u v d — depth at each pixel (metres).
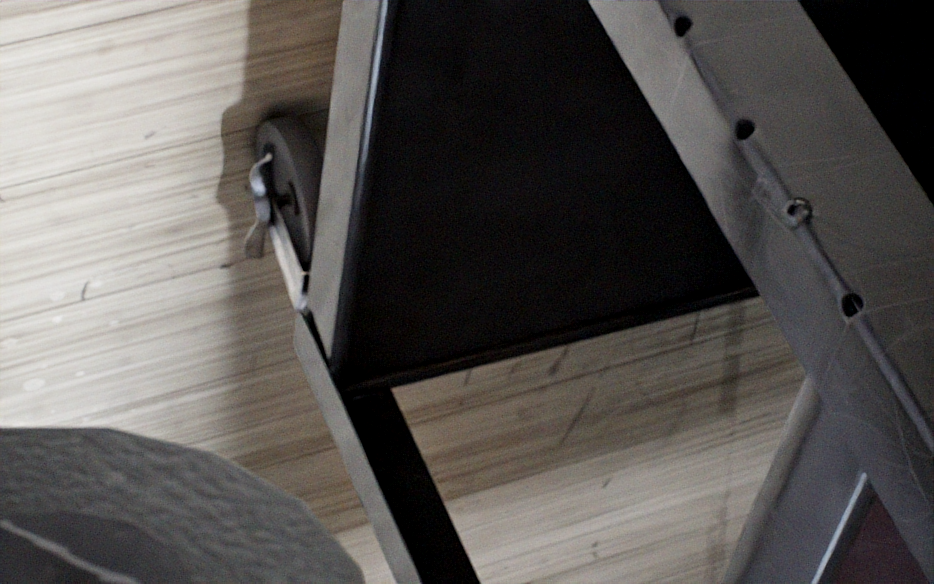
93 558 0.053
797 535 0.960
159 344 1.841
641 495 2.363
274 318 1.873
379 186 1.455
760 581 1.004
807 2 1.476
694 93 0.953
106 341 1.811
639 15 0.985
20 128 1.583
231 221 1.752
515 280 1.598
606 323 1.681
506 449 2.184
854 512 0.916
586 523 2.365
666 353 2.157
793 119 0.923
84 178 1.649
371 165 1.424
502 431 2.154
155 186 1.686
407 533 1.567
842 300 0.873
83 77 1.568
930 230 0.895
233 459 2.015
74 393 1.849
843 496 0.913
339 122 1.433
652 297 1.685
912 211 0.900
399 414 1.628
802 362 0.913
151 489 0.056
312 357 1.605
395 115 1.405
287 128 1.625
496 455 2.185
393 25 1.329
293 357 1.927
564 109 1.466
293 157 1.606
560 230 1.571
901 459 0.856
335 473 2.099
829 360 0.891
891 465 0.865
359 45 1.361
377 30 1.329
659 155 1.546
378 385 1.624
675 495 2.392
